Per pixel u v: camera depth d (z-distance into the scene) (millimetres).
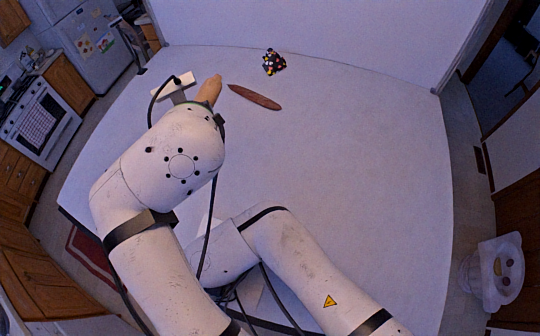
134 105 1035
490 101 2030
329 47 1065
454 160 1620
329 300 292
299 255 379
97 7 1442
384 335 213
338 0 803
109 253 197
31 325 366
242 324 1122
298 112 958
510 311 747
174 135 215
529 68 2812
